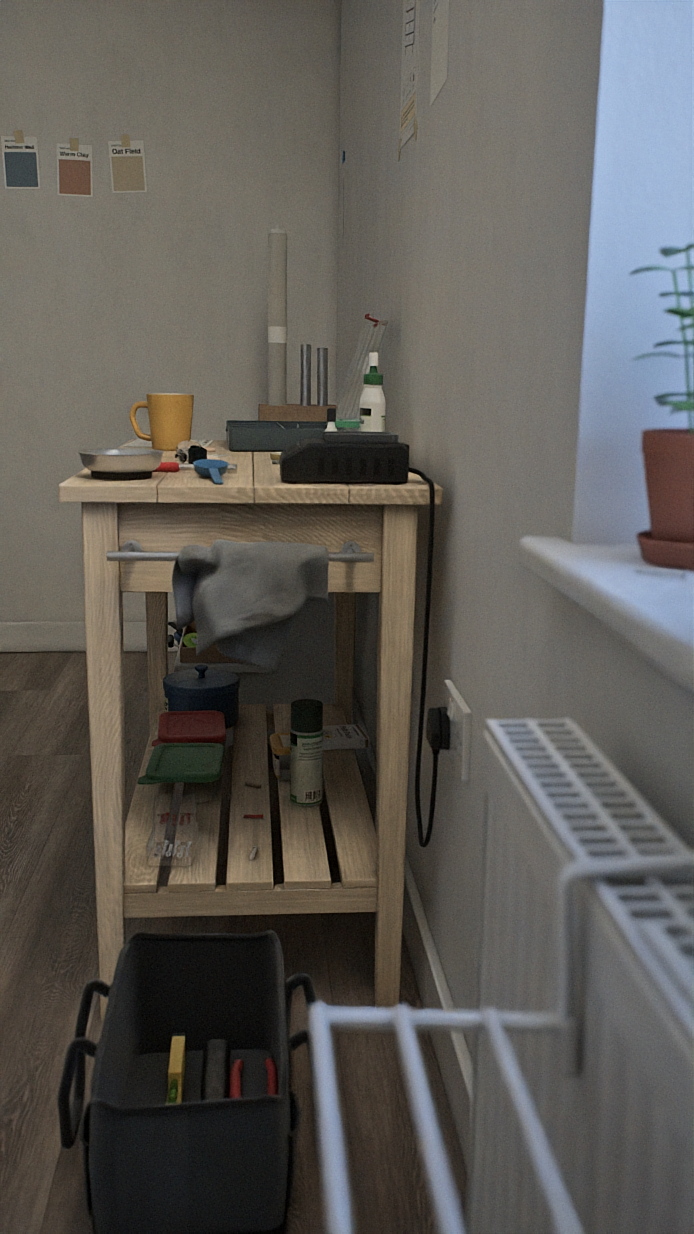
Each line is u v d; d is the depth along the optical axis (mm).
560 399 979
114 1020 1368
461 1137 1358
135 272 3445
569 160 954
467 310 1399
